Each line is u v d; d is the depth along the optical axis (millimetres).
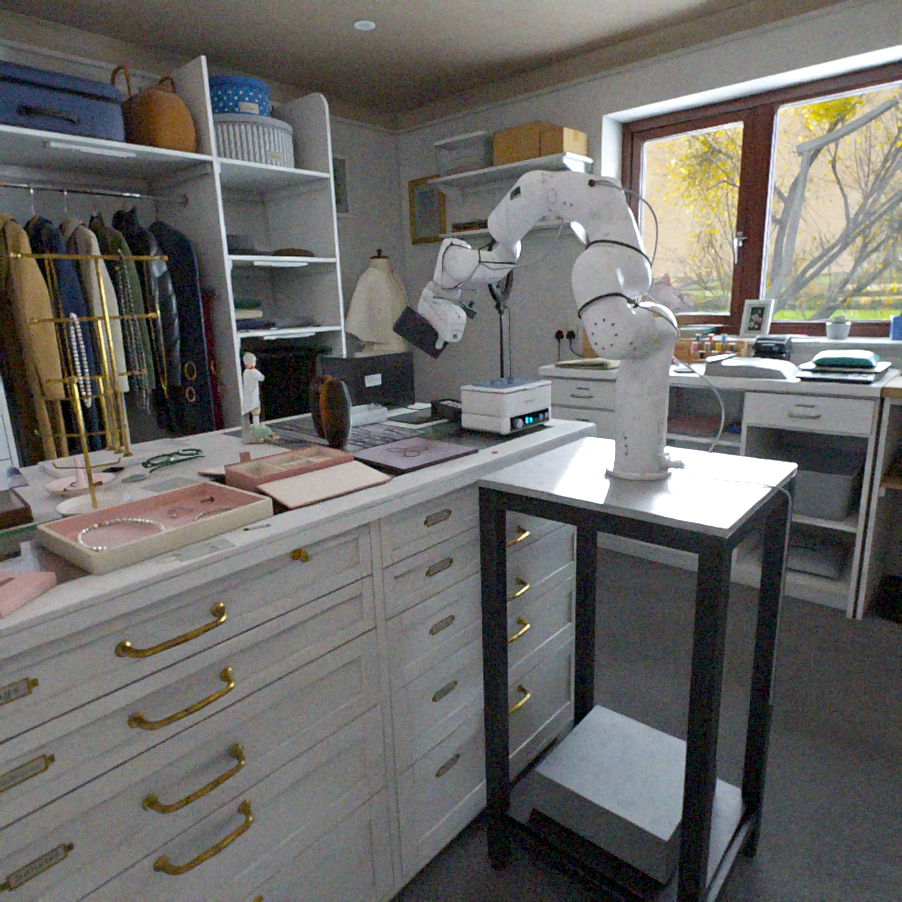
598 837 1270
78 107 2298
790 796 1574
